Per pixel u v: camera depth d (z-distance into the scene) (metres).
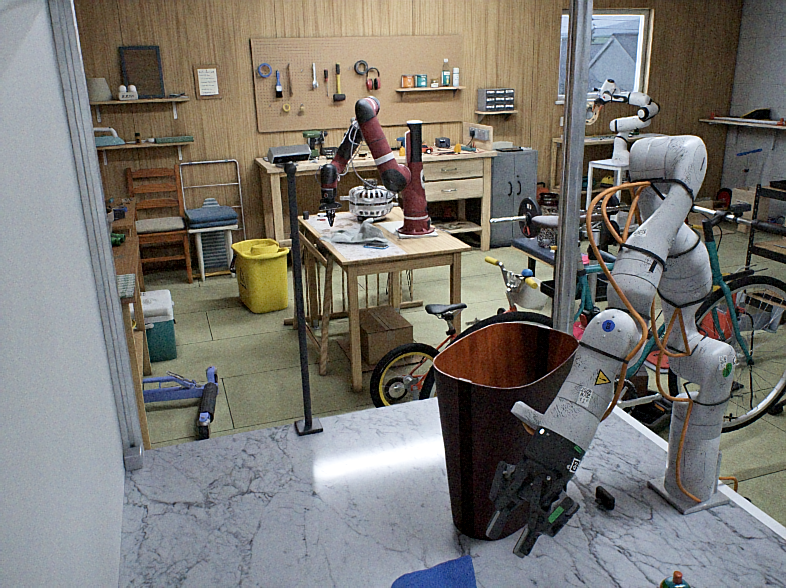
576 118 1.685
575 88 1.661
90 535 0.987
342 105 6.097
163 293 4.286
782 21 6.735
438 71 6.287
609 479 1.462
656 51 6.981
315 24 5.852
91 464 1.079
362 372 3.906
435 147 6.410
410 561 1.239
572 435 0.954
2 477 0.590
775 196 4.274
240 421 3.411
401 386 3.340
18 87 0.884
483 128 6.114
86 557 0.933
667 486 1.395
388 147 3.588
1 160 0.738
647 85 7.067
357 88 6.096
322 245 3.877
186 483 1.490
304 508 1.395
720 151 7.600
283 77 5.868
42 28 1.160
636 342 0.988
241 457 1.583
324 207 3.776
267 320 4.747
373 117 3.549
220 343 4.376
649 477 1.465
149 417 3.475
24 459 0.671
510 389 1.153
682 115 7.304
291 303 5.070
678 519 1.331
